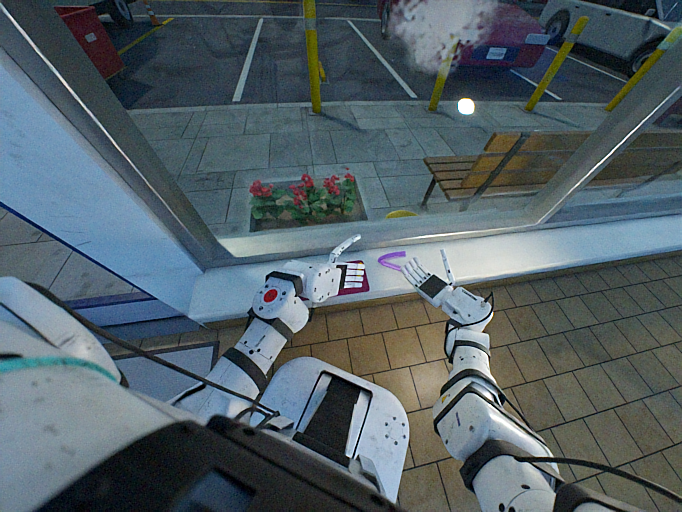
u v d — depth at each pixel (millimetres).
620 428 1038
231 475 71
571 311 1387
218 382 346
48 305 136
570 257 926
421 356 1196
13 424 64
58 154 398
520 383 1138
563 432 1022
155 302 1062
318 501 76
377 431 700
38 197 455
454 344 534
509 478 227
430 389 1107
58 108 364
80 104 364
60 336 133
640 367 1206
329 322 1278
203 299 741
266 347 390
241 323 1207
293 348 1187
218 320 1147
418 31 401
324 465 114
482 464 256
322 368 798
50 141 379
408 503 866
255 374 364
